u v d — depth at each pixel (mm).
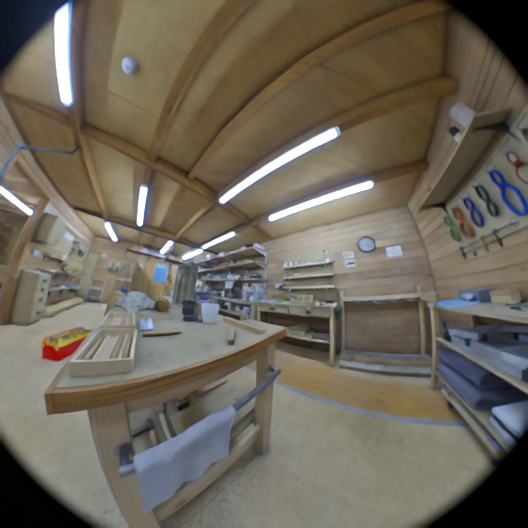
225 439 172
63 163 540
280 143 944
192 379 199
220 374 316
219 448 154
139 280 739
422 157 634
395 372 699
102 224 2003
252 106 613
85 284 2061
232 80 478
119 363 130
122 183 1160
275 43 274
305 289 1941
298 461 253
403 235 1207
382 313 1195
